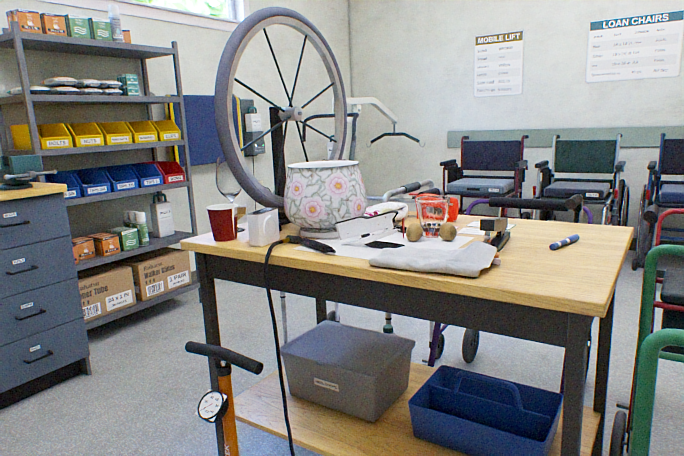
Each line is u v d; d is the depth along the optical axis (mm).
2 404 2082
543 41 4044
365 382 1426
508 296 938
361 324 2782
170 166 3101
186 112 3281
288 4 4192
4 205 1960
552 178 3907
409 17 4616
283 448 1756
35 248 2070
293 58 4304
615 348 2382
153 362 2437
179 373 2318
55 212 2125
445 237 1287
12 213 1986
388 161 5039
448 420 1303
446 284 1003
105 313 2689
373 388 1419
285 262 1232
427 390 1472
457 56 4447
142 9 3068
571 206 1452
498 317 996
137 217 2823
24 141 2425
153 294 2934
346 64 4989
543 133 4168
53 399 2140
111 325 2916
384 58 4835
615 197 3348
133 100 2691
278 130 1567
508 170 4111
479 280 989
